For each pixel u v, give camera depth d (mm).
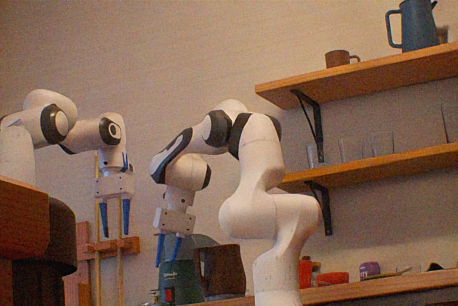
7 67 4326
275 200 2632
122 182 3249
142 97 4007
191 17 3988
